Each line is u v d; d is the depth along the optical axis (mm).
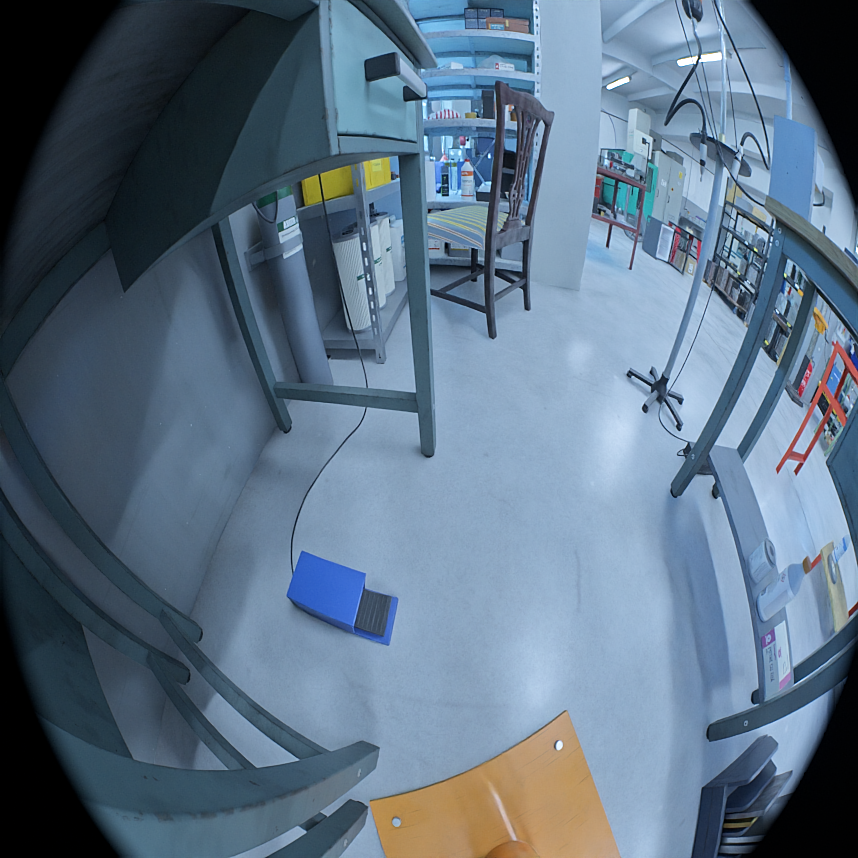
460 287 1692
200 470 606
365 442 920
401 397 766
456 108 4744
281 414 907
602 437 878
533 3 608
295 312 832
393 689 480
